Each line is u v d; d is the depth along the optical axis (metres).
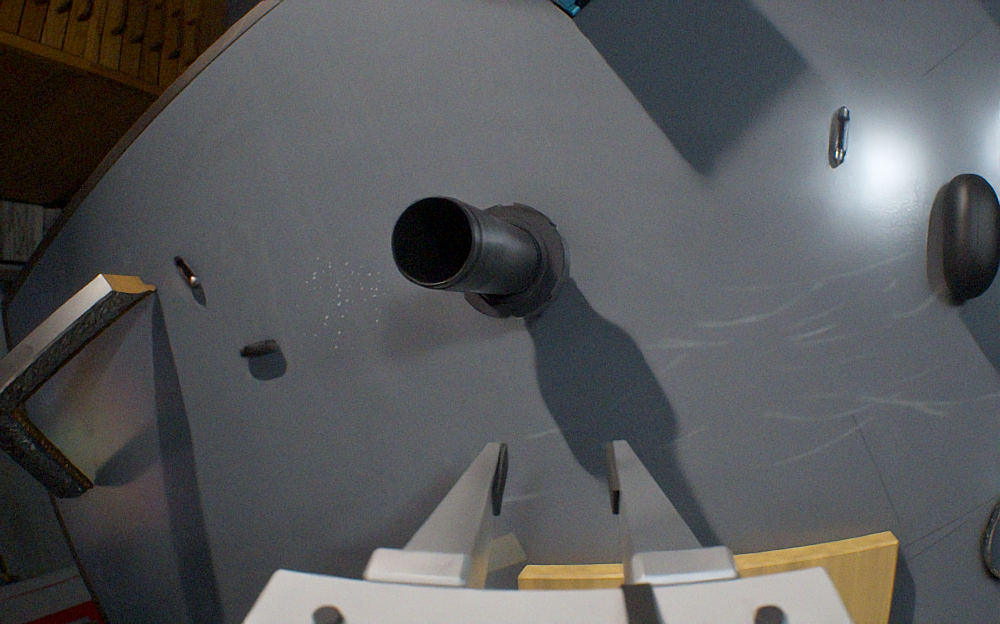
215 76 0.396
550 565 0.312
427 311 0.339
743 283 0.291
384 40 0.353
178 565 0.401
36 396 0.472
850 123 0.274
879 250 0.270
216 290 0.386
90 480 0.439
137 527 0.417
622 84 0.311
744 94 0.292
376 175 0.351
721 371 0.293
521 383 0.322
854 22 0.272
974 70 0.249
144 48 1.134
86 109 1.108
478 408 0.329
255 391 0.374
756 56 0.289
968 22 0.248
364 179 0.353
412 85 0.346
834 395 0.275
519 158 0.326
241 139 0.384
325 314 0.358
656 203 0.304
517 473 0.322
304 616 0.100
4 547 1.986
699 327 0.297
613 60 0.312
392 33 0.352
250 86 0.384
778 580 0.103
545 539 0.316
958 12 0.250
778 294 0.285
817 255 0.280
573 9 0.314
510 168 0.327
